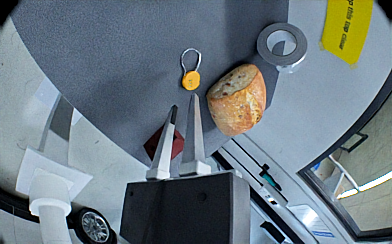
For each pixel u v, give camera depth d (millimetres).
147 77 198
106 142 1032
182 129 341
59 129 321
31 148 139
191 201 80
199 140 129
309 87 417
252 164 1441
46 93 455
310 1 171
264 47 260
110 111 193
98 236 1142
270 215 1701
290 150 756
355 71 194
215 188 75
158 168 136
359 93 216
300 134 610
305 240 1134
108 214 1808
